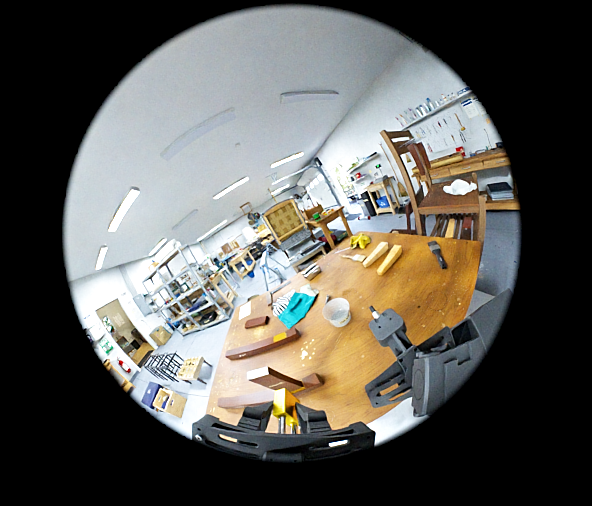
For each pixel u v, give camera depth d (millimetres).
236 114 1142
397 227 1853
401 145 430
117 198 584
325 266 854
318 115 1936
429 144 940
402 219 1946
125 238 1192
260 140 2093
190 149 1212
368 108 1512
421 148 406
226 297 2407
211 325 1934
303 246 2662
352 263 699
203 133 1060
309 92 1153
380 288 408
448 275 196
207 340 1440
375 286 436
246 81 671
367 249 729
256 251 6576
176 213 2462
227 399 130
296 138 2657
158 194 1408
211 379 617
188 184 1922
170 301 1790
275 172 4409
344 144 2925
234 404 114
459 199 233
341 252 907
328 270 784
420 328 161
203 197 2865
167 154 901
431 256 321
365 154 2536
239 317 725
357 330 306
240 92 801
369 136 2058
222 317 1951
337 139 3010
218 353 1089
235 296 2998
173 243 1761
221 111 949
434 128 651
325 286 648
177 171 1387
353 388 127
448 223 454
